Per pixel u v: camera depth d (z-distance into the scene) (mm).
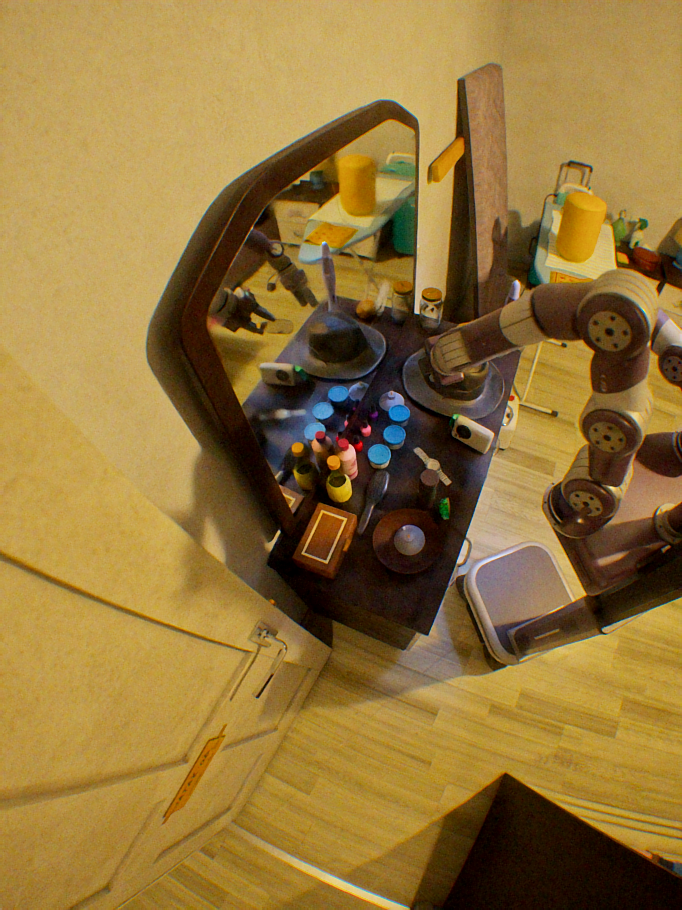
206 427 671
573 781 1228
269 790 1337
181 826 764
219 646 639
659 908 336
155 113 350
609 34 1373
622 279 380
